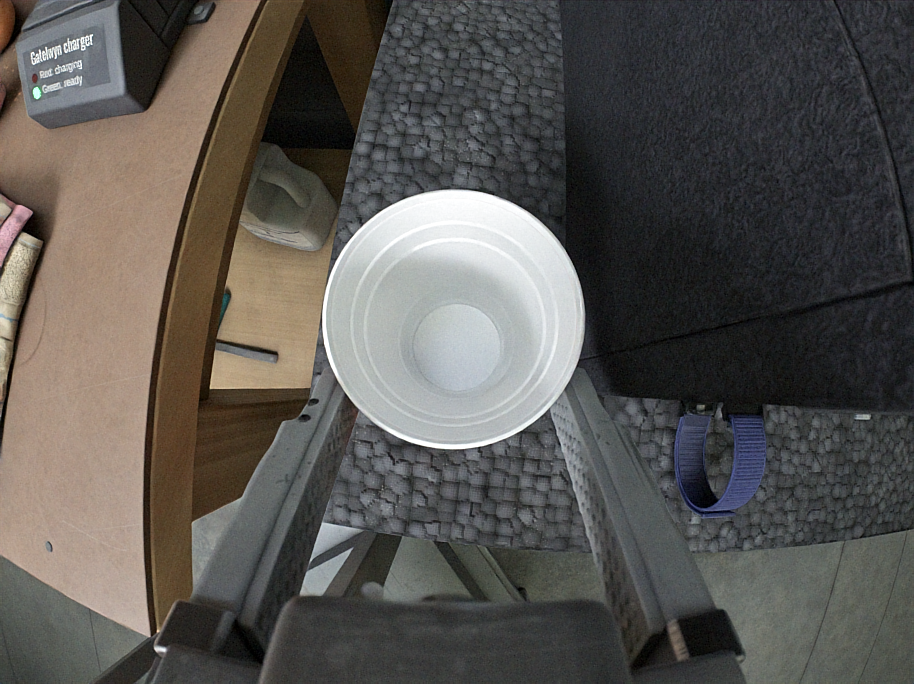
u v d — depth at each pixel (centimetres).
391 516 23.1
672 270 10.8
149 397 17.9
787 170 6.0
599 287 17.5
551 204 24.7
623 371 14.2
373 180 24.9
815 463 23.2
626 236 14.5
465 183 24.8
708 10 7.8
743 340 7.5
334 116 91.1
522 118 25.3
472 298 22.9
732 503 17.9
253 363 80.0
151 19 16.7
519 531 23.1
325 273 81.5
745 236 7.5
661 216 11.6
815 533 22.8
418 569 75.3
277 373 79.8
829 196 5.0
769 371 6.6
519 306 18.6
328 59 56.1
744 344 7.5
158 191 18.7
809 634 95.5
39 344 18.0
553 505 23.2
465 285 21.2
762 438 17.4
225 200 22.3
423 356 23.8
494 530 23.1
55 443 17.5
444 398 20.6
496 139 25.1
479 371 23.7
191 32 19.7
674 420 23.6
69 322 18.1
